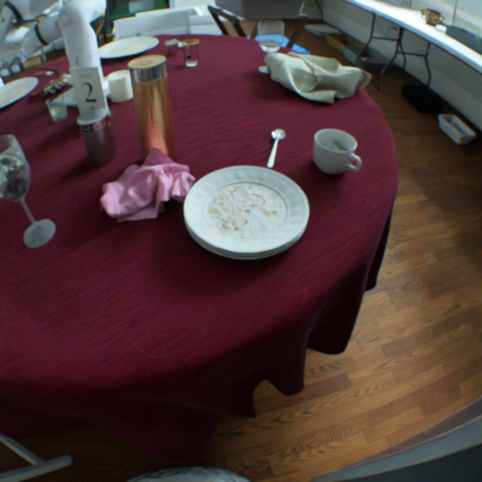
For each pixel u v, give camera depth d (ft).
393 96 8.808
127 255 1.808
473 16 6.666
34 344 1.409
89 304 1.597
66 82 3.291
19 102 3.305
